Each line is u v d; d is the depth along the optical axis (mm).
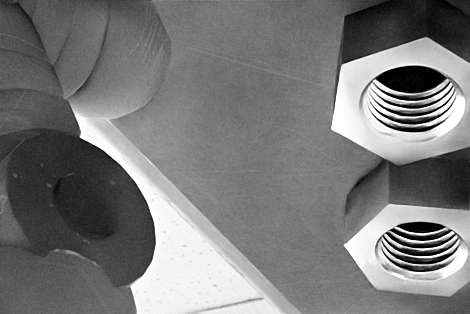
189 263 1495
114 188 98
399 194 237
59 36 110
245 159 253
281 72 233
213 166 256
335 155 249
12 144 94
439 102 224
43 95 100
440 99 224
